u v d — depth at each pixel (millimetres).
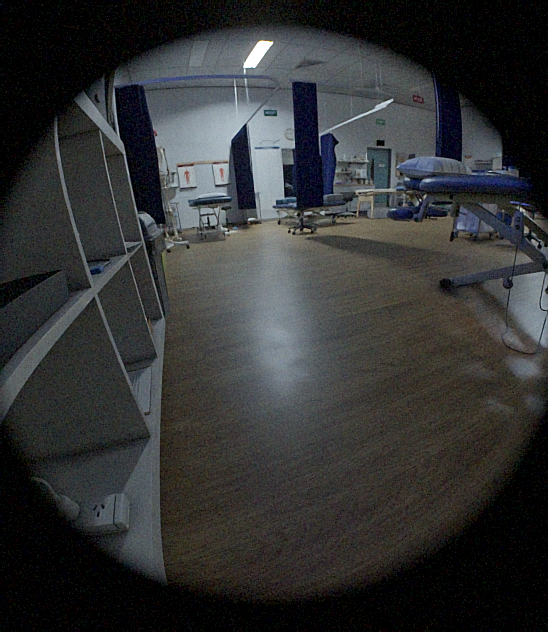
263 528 462
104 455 493
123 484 433
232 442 664
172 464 610
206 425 724
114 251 686
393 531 427
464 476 500
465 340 998
